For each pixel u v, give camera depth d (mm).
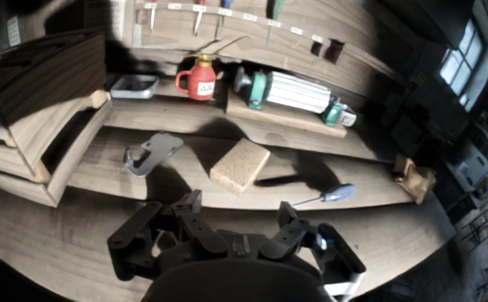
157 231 116
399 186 440
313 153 439
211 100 504
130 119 365
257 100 460
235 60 571
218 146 373
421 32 429
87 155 264
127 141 318
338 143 510
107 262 164
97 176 244
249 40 529
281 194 322
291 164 388
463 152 957
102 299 128
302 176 369
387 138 681
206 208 269
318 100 471
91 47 217
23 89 96
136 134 338
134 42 489
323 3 443
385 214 342
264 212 286
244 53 559
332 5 446
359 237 285
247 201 295
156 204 117
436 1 226
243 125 449
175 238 116
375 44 536
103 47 256
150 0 388
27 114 111
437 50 530
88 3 319
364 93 693
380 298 800
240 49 548
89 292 126
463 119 881
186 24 467
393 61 581
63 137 270
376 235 294
